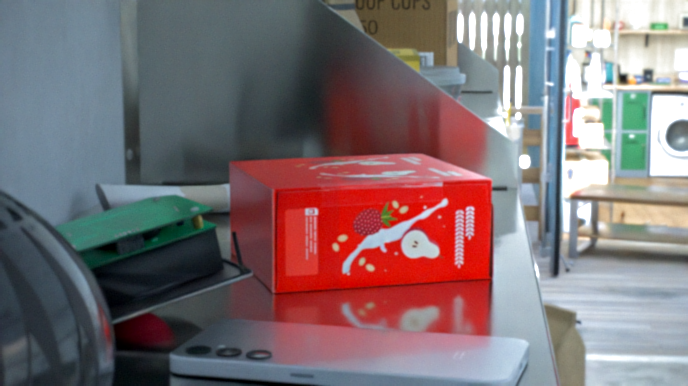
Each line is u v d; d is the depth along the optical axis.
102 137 1.158
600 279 8.378
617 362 6.524
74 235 0.741
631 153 12.822
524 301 0.785
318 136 1.236
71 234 0.744
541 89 11.047
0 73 0.908
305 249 0.807
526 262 0.896
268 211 0.809
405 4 1.963
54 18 1.022
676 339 6.949
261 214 0.827
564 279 8.380
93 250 0.742
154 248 0.732
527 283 0.833
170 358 0.638
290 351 0.643
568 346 2.754
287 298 0.794
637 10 13.118
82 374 0.394
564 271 8.617
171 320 0.742
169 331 0.718
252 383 0.624
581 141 10.276
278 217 0.799
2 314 0.371
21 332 0.373
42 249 0.402
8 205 0.411
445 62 1.969
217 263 0.753
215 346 0.652
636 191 9.098
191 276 0.746
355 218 0.813
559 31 8.192
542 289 8.106
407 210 0.822
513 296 0.798
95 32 1.133
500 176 1.225
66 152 1.057
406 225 0.823
